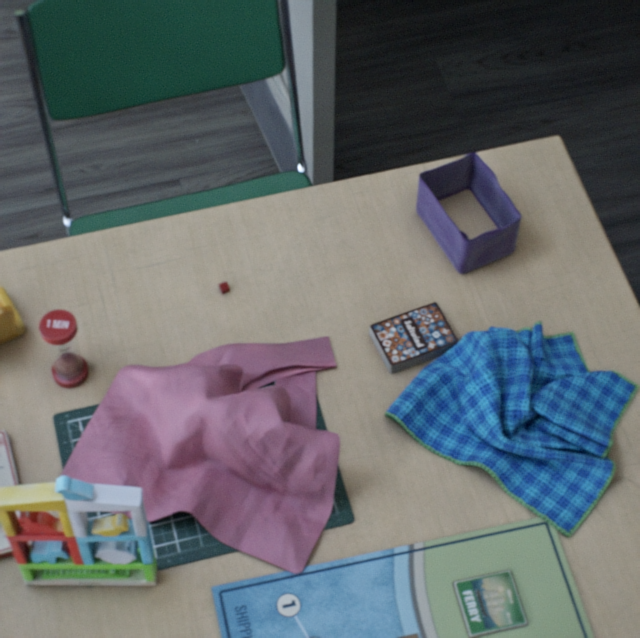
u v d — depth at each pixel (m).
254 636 1.522
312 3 2.228
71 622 1.533
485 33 3.034
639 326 1.737
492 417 1.607
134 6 2.037
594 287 1.768
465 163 1.802
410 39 3.025
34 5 1.993
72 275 1.777
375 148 2.864
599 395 1.671
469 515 1.601
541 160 1.876
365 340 1.726
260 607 1.540
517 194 1.846
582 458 1.608
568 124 2.898
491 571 1.562
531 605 1.541
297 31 2.364
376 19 3.056
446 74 2.971
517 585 1.553
